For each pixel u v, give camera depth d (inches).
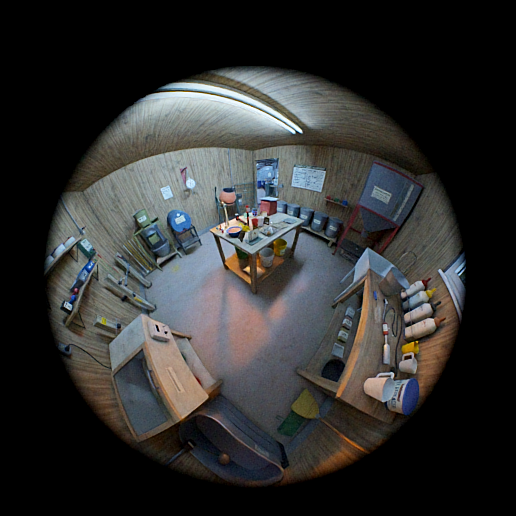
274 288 65.76
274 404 27.43
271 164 388.81
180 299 61.50
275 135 43.69
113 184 25.23
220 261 83.33
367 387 8.63
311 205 94.28
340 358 30.85
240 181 107.87
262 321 52.94
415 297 13.47
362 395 8.46
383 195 30.77
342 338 34.36
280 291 64.21
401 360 9.11
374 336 15.63
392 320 16.59
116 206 36.08
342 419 11.85
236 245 41.20
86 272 13.09
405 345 10.18
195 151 53.91
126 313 34.00
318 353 33.99
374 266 41.34
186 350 37.52
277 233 46.05
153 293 64.21
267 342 45.98
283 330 49.33
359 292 56.00
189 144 41.32
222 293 64.40
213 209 108.90
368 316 19.15
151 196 54.71
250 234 38.76
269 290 64.96
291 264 78.87
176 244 99.12
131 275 56.55
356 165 40.23
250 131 38.30
